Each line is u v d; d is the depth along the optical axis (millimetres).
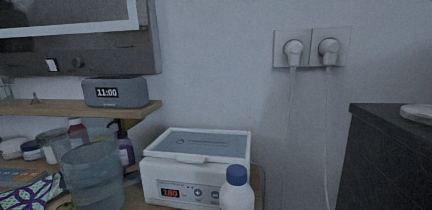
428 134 252
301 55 410
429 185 240
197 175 318
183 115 512
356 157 400
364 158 373
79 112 435
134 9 418
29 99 571
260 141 494
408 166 272
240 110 480
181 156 328
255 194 386
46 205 376
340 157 469
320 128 457
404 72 395
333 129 453
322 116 449
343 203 449
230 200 236
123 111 415
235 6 416
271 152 497
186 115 510
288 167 501
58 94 565
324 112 445
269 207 546
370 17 379
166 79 492
